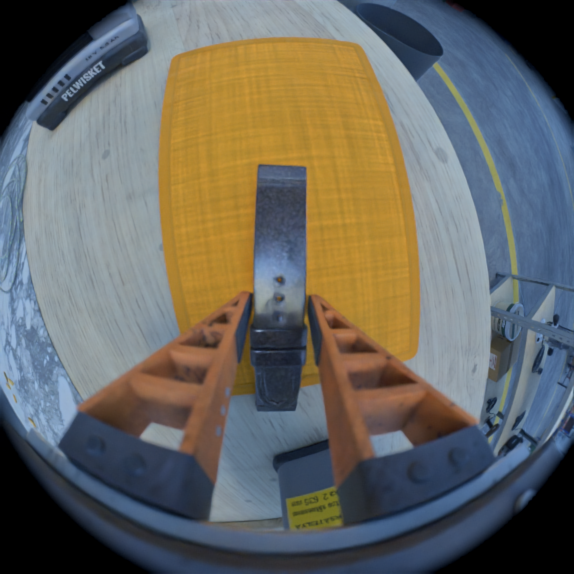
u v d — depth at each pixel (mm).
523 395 738
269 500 145
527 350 652
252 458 133
